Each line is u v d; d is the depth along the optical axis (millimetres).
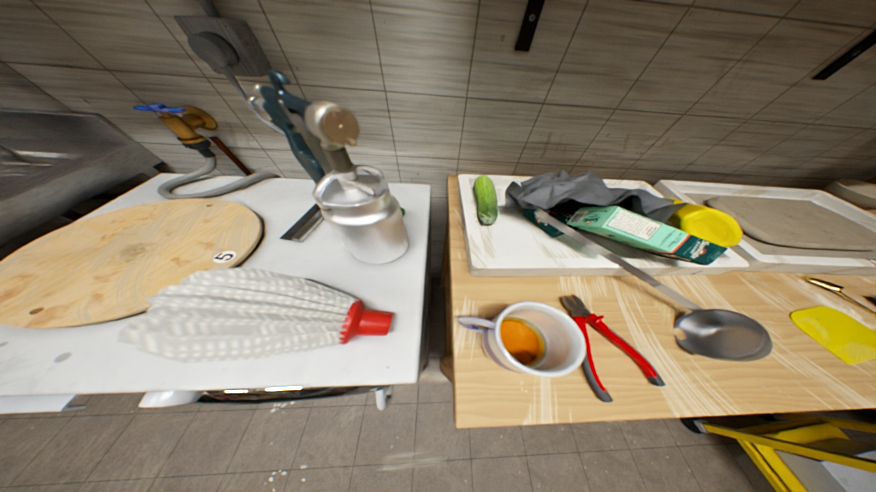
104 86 375
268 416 790
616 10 305
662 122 453
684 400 248
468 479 719
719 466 787
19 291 263
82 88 377
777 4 303
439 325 1069
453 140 480
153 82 371
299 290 226
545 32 324
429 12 303
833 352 299
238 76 366
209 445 729
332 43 331
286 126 209
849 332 323
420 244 385
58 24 306
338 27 315
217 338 181
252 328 188
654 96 407
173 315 173
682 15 311
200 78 367
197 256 316
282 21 308
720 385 261
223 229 356
